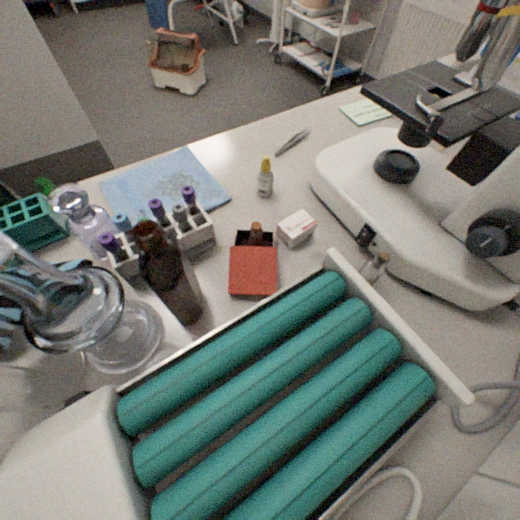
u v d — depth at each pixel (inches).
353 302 9.47
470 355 11.79
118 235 12.40
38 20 121.43
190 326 12.14
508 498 7.78
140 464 6.78
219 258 14.15
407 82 11.82
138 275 13.25
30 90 47.03
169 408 7.75
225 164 18.25
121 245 12.85
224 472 6.75
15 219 13.05
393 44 79.57
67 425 7.11
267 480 7.19
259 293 12.42
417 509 8.80
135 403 7.52
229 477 6.70
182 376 7.90
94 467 6.42
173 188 16.62
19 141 51.64
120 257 11.74
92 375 10.94
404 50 78.02
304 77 99.05
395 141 16.62
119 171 17.57
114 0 132.45
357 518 8.83
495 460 9.36
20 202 13.31
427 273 11.97
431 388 8.01
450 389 7.87
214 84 94.37
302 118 21.55
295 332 10.19
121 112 83.29
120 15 127.58
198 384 7.98
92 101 86.22
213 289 13.17
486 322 12.64
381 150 16.09
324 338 8.65
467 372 11.40
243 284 12.49
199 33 118.53
